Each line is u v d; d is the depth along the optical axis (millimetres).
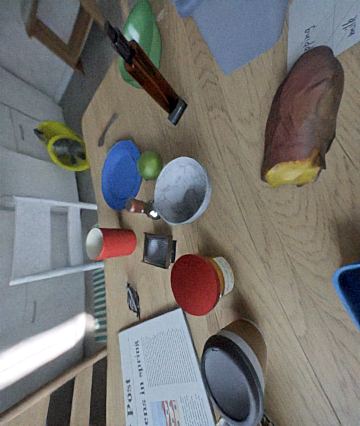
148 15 444
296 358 257
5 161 1936
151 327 408
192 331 352
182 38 425
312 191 254
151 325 409
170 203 377
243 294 297
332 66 220
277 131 237
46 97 2677
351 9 261
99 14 2107
